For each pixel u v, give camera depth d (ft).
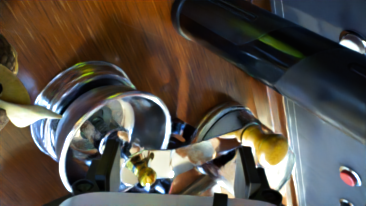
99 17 1.063
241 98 1.589
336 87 0.844
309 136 1.575
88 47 1.085
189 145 1.013
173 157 1.005
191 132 1.339
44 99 1.055
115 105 1.148
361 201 1.571
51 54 1.031
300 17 1.186
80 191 0.685
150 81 1.270
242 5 1.067
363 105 0.805
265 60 0.966
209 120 1.462
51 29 1.001
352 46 1.055
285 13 1.228
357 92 0.816
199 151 1.043
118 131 1.051
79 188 0.688
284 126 1.691
